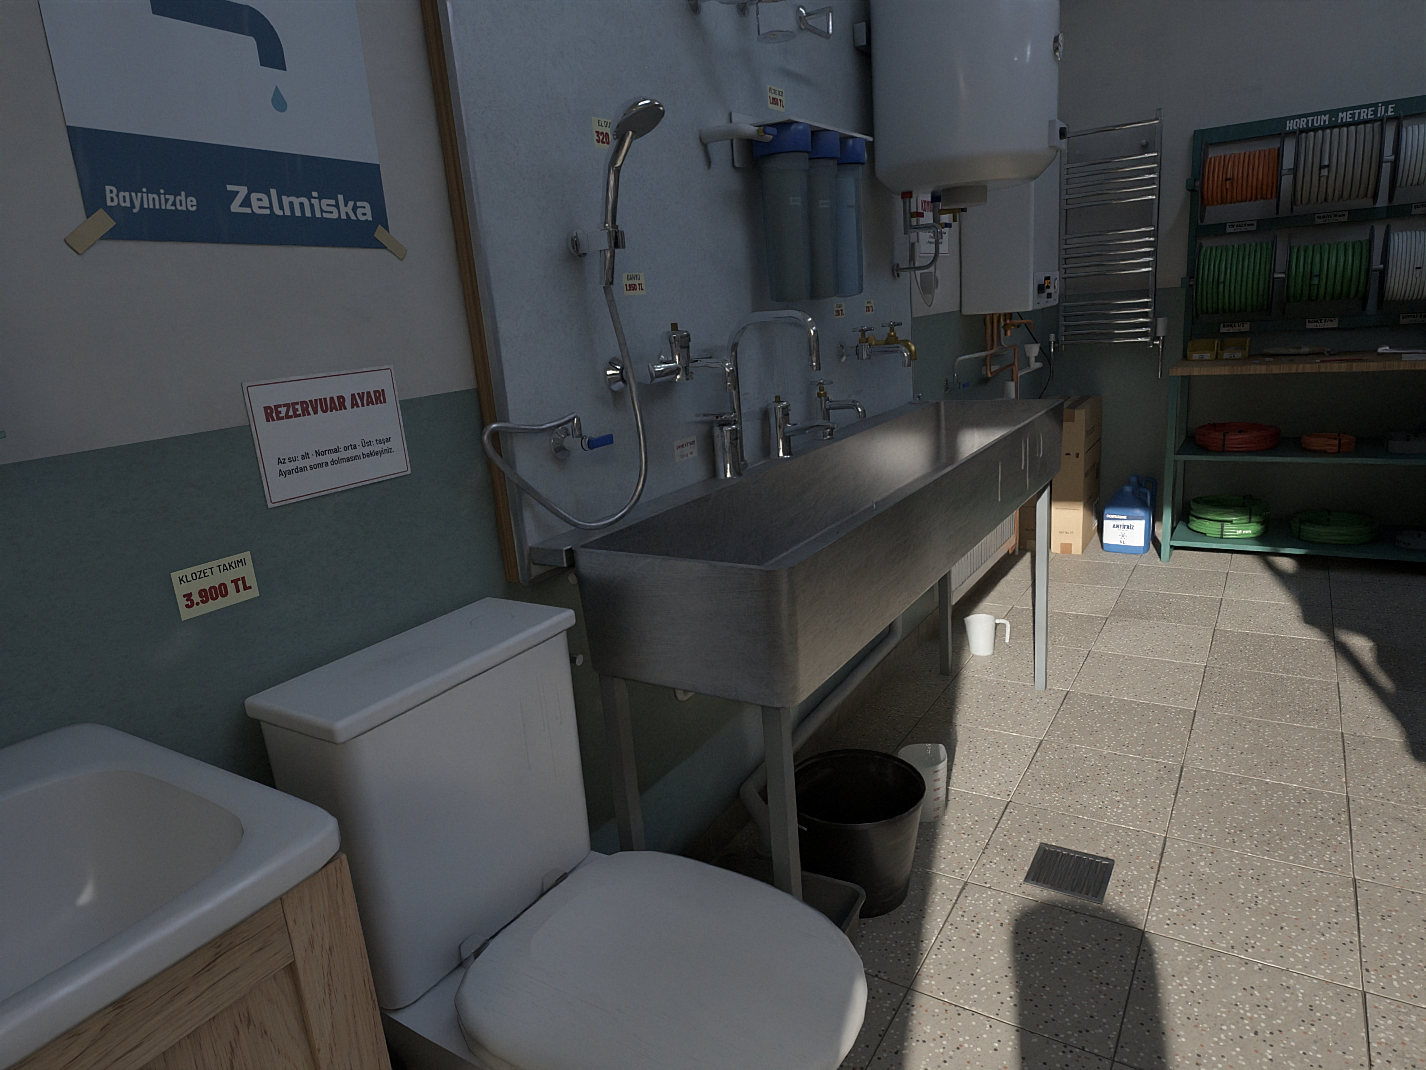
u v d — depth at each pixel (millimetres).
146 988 564
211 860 729
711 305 1738
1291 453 3464
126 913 778
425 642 1163
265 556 1062
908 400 2669
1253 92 3562
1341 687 2527
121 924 770
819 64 2046
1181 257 3838
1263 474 3882
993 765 2272
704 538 1616
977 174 2070
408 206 1198
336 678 1066
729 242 1777
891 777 1896
